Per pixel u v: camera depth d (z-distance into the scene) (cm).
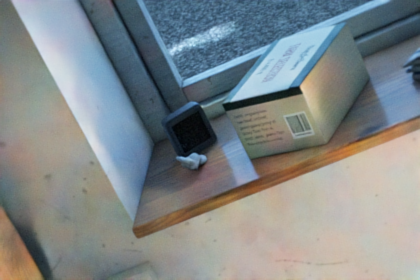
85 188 187.9
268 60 194.7
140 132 213.7
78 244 192.4
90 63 200.7
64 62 187.8
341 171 183.6
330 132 183.0
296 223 188.0
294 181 184.8
